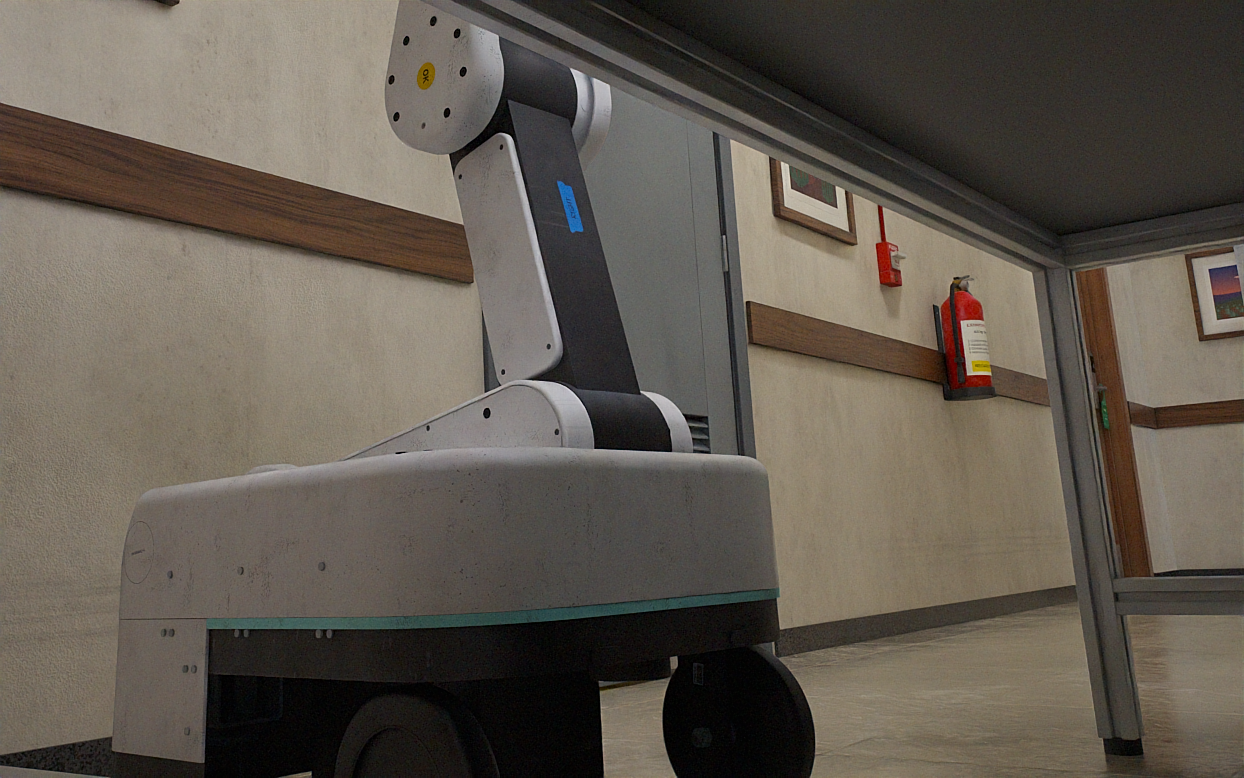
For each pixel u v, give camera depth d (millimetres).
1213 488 6766
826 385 3773
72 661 1730
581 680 1323
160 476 1889
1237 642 3155
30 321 1767
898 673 2733
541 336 1224
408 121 1331
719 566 1193
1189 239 1663
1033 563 4979
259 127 2164
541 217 1269
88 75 1912
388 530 1040
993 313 5138
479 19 862
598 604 1067
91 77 1915
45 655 1702
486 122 1315
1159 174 1487
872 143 1284
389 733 1027
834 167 1269
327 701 1274
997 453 4875
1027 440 5194
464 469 1033
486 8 857
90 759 1715
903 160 1344
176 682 1227
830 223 3976
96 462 1810
